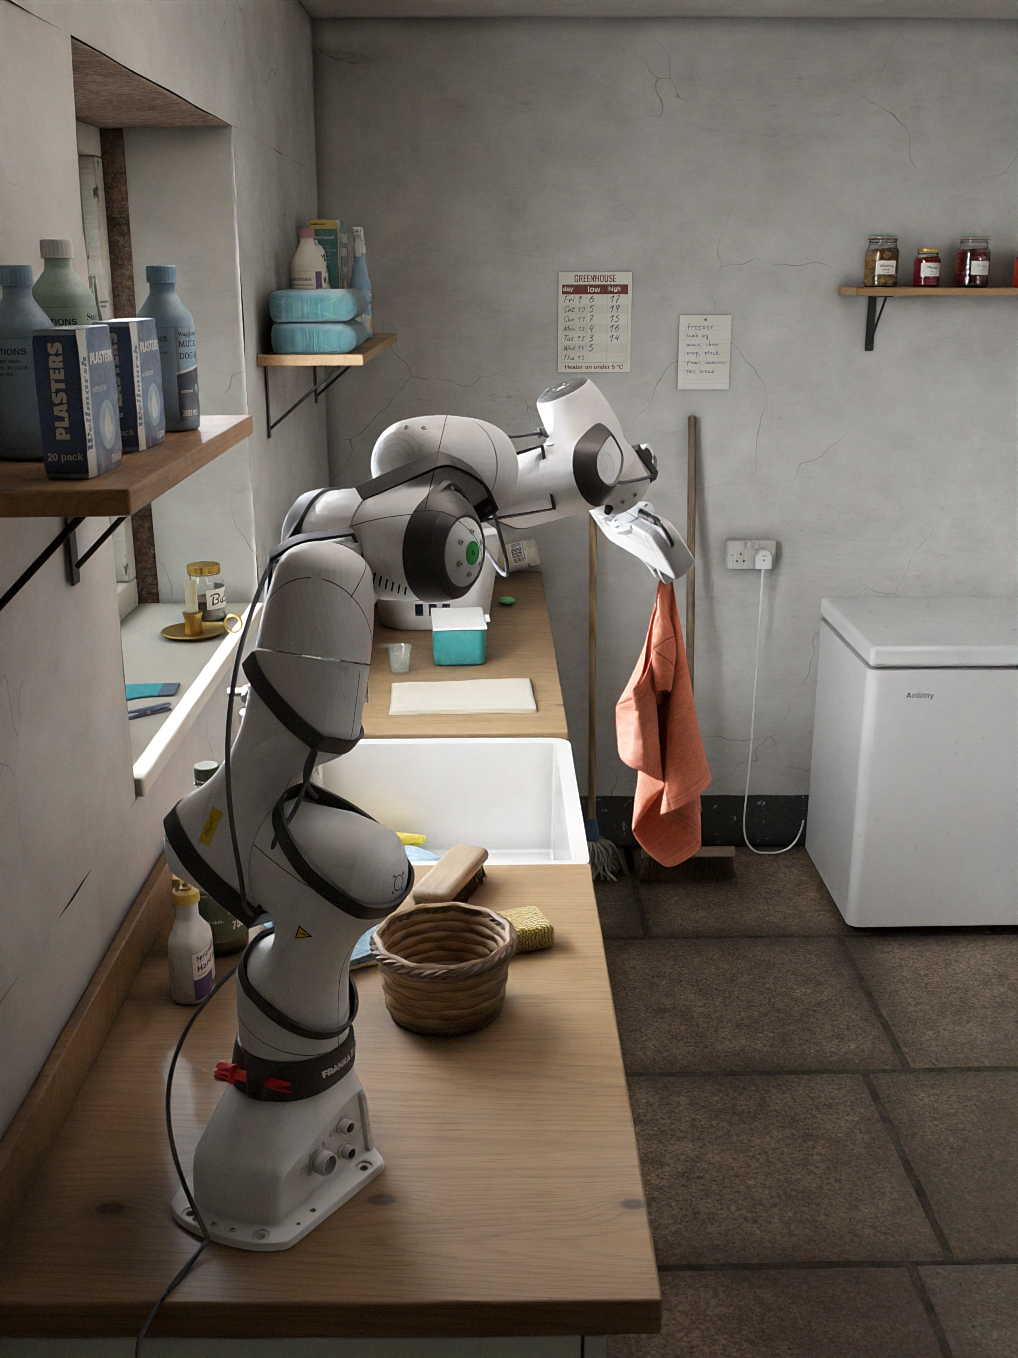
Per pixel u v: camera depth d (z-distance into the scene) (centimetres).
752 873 410.2
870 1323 233.1
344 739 124.7
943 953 361.1
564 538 400.4
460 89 363.0
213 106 230.8
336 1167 131.5
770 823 428.8
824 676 391.7
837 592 406.2
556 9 346.9
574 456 160.4
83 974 155.0
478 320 381.3
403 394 387.5
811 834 409.0
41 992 140.5
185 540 270.2
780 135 367.4
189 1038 157.5
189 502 267.8
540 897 193.0
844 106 365.2
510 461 143.5
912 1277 244.3
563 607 407.0
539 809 263.5
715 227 374.3
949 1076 305.6
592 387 166.5
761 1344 228.9
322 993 127.1
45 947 142.2
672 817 190.8
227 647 240.8
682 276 378.4
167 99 207.5
